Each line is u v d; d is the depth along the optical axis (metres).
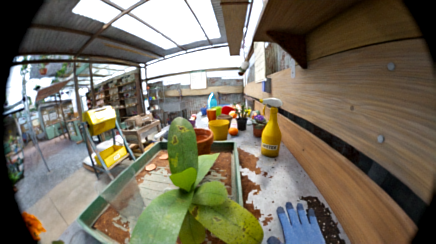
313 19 0.204
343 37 0.162
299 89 0.455
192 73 3.537
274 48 0.943
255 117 0.694
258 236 0.125
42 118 2.085
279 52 0.836
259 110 1.233
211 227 0.132
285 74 0.583
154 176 0.380
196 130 0.479
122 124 2.561
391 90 0.079
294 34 0.327
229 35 1.716
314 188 0.287
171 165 0.209
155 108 3.828
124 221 0.188
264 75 0.983
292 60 0.474
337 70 0.220
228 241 0.116
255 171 0.412
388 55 0.065
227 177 0.382
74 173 1.168
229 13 1.057
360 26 0.099
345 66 0.188
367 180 0.118
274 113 0.451
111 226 0.159
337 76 0.226
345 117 0.215
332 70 0.240
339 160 0.210
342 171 0.194
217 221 0.140
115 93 3.635
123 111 3.994
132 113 4.062
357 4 0.074
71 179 1.006
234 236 0.122
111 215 0.189
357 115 0.175
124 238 0.145
